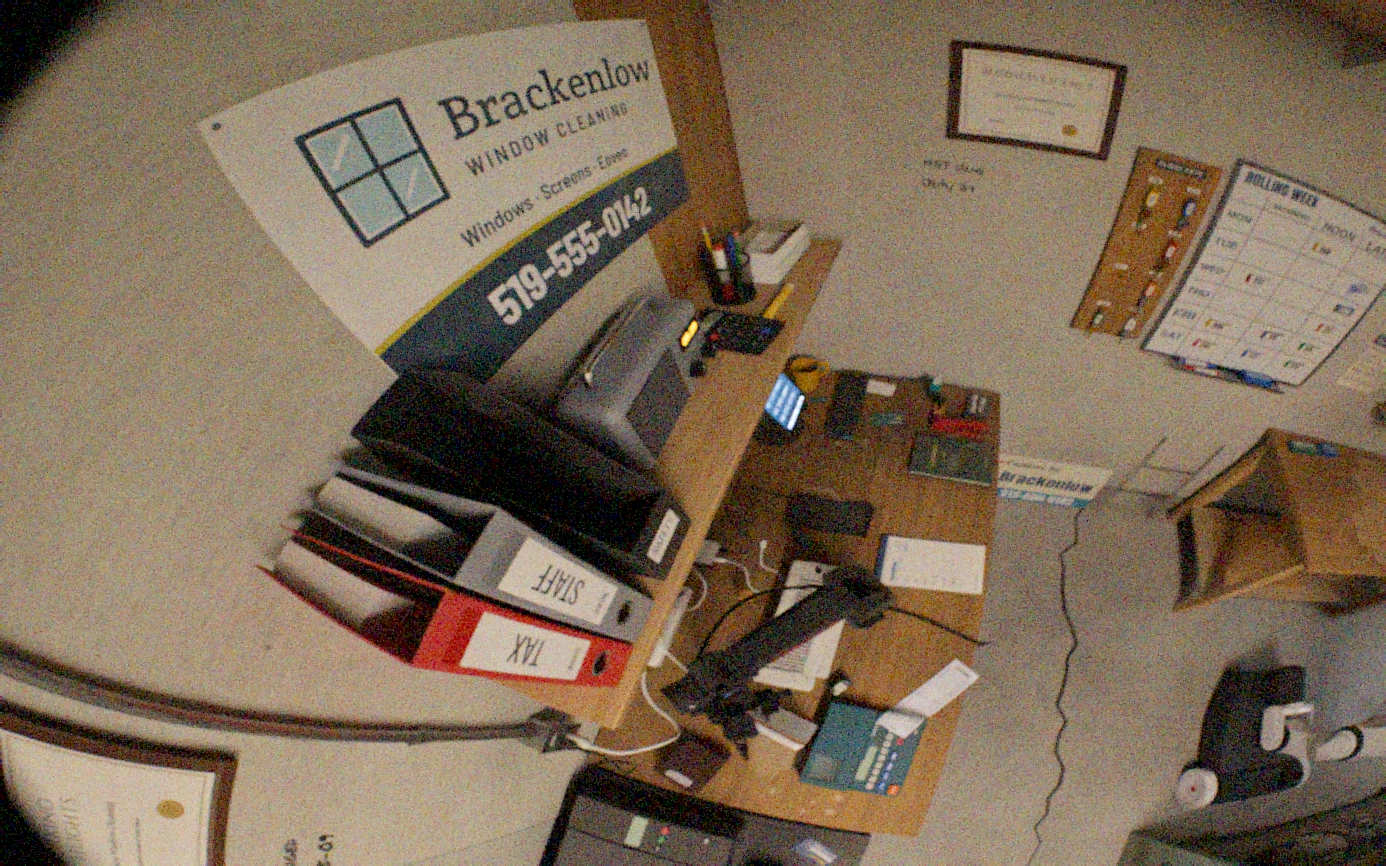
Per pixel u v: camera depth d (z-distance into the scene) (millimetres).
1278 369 927
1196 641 1358
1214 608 1428
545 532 425
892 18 524
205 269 167
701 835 599
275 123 155
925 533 1105
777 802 721
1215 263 765
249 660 221
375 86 208
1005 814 1072
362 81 194
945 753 758
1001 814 1075
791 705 868
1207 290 836
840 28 568
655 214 696
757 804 720
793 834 684
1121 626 1475
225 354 205
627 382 507
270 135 158
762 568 1088
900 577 1030
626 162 576
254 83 116
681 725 851
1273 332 840
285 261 228
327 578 238
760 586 1058
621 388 501
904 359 1412
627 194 609
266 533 256
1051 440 1572
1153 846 734
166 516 169
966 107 668
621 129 533
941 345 1316
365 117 221
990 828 1043
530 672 289
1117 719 1233
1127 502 1801
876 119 752
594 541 398
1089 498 1774
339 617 219
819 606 606
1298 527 908
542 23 311
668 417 595
